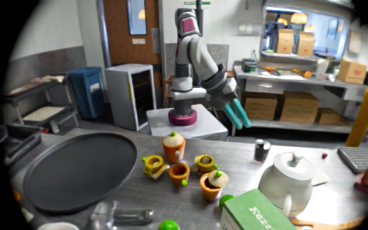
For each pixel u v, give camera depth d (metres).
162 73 2.660
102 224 0.350
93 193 0.418
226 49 2.379
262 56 2.356
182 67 0.831
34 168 0.476
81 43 2.561
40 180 0.438
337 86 1.989
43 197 0.388
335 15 1.950
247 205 0.284
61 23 2.106
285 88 2.509
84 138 0.639
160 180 0.475
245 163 0.543
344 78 1.855
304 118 2.193
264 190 0.367
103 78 2.832
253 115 2.286
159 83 2.787
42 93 1.972
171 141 0.508
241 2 2.087
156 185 0.459
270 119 2.287
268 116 2.271
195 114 0.962
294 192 0.326
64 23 2.159
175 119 0.917
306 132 2.479
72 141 0.615
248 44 2.312
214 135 0.887
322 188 0.443
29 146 0.606
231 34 2.284
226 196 0.380
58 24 2.058
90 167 0.503
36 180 0.435
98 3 2.282
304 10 2.004
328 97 2.466
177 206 0.402
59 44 2.142
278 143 2.220
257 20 2.158
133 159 0.543
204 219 0.373
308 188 0.330
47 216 0.347
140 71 2.226
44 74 1.970
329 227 0.330
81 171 0.485
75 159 0.531
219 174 0.404
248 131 2.489
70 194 0.408
